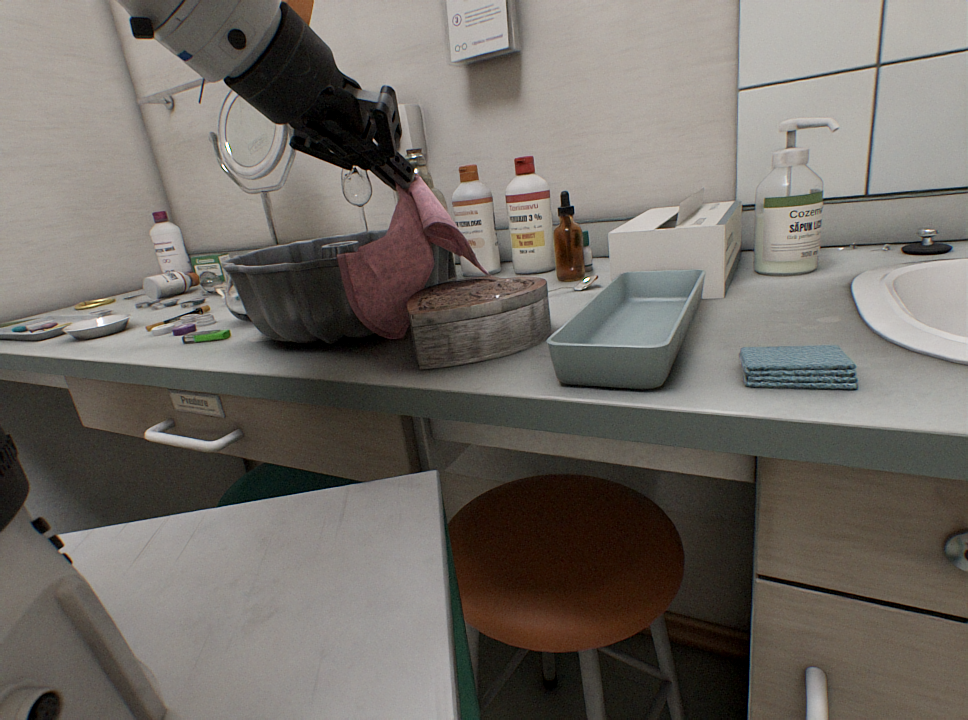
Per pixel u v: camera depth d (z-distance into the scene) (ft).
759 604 1.262
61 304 3.834
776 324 1.524
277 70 1.285
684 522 3.231
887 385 1.091
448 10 2.726
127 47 4.079
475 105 2.967
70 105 3.830
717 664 3.314
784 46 2.230
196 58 1.220
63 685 0.570
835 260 2.146
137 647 0.853
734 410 1.076
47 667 0.554
